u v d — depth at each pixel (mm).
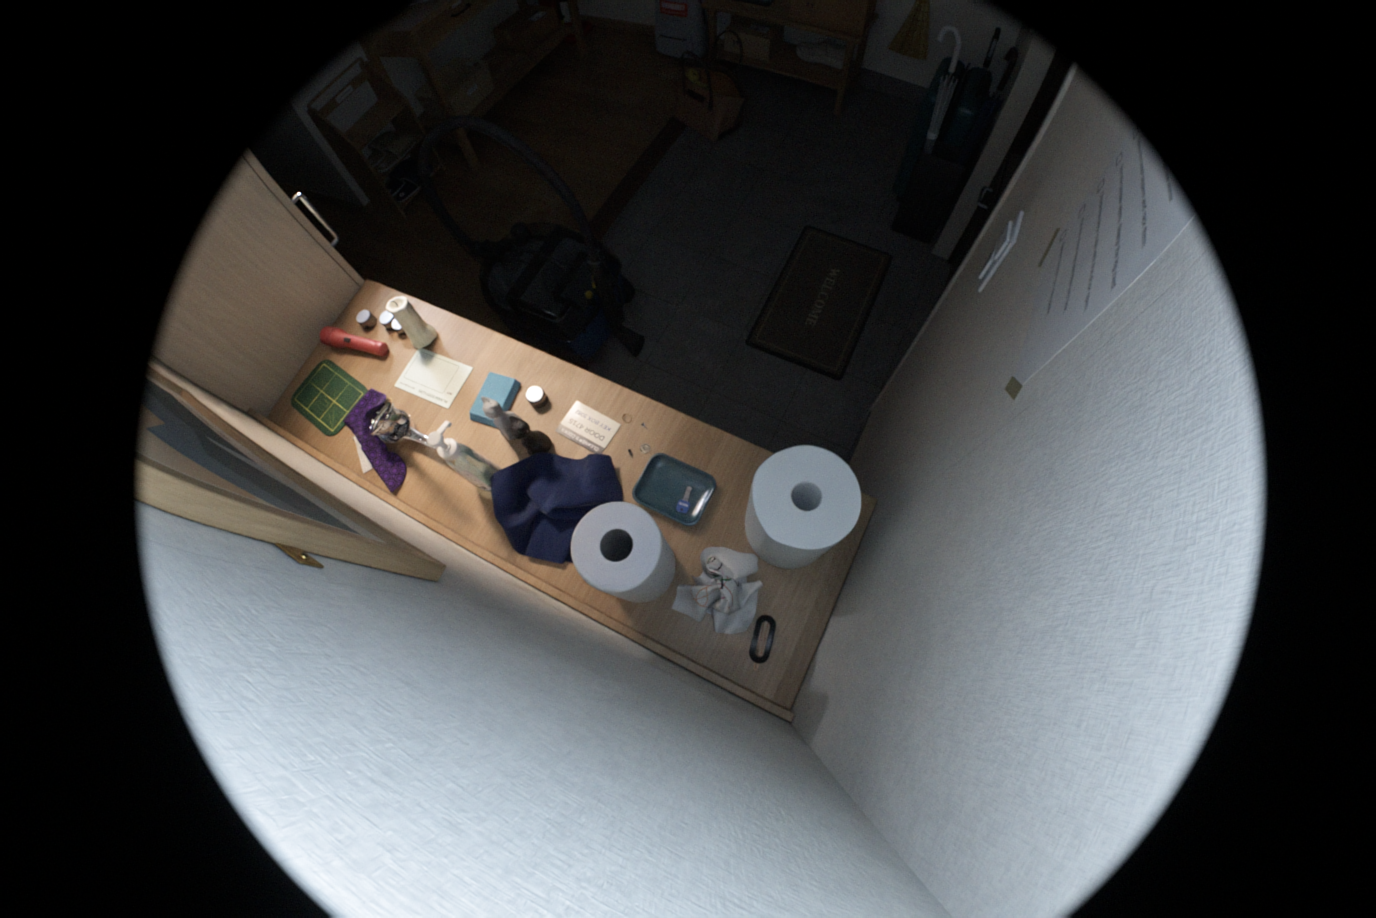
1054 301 418
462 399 968
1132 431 235
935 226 2001
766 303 2034
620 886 120
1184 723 132
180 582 134
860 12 1867
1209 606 144
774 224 2163
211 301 764
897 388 1326
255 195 749
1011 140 1488
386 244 2249
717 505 882
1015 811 196
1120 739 159
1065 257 428
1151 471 208
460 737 159
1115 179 356
